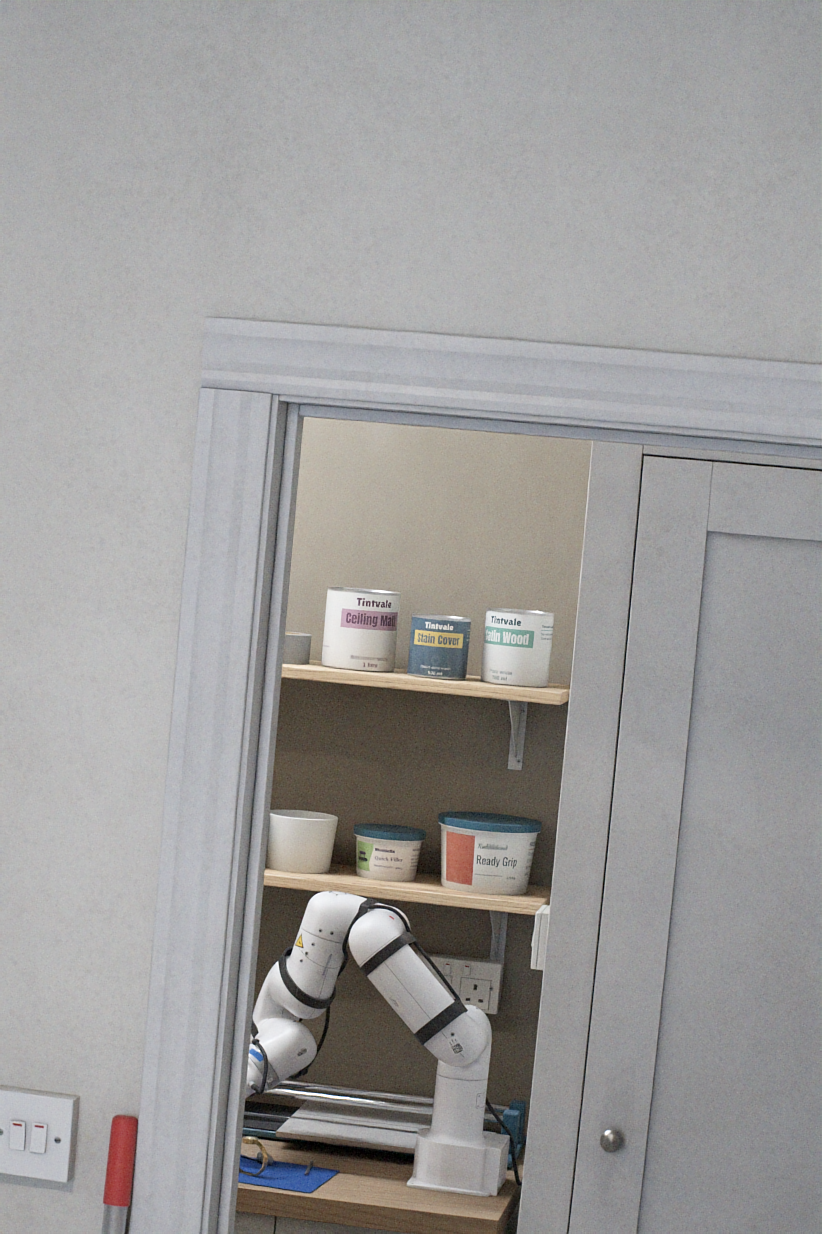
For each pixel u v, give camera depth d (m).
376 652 4.670
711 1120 4.125
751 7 2.695
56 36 2.830
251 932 2.845
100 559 2.827
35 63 2.834
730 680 4.113
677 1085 4.134
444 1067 4.386
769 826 4.104
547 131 2.736
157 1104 2.807
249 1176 4.343
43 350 2.836
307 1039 4.438
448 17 2.753
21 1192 2.852
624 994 4.140
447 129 2.754
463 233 2.753
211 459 2.788
